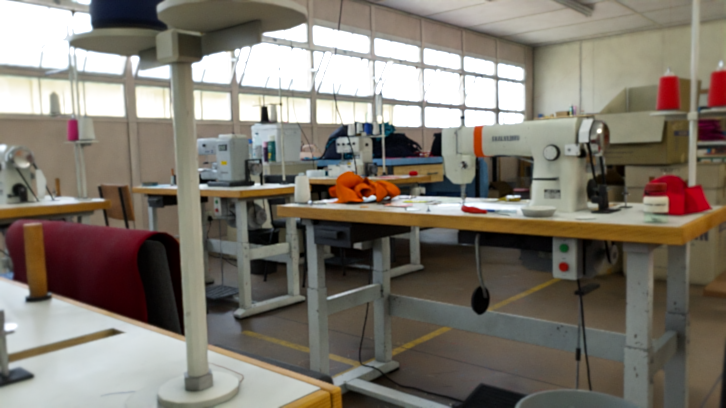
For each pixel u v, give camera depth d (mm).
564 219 1476
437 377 2413
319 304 2139
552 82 11662
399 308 2419
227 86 6248
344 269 4491
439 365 2548
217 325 3256
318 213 2005
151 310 945
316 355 2163
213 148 3727
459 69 9785
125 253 903
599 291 3783
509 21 9419
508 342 2828
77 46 454
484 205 1917
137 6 435
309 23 7120
